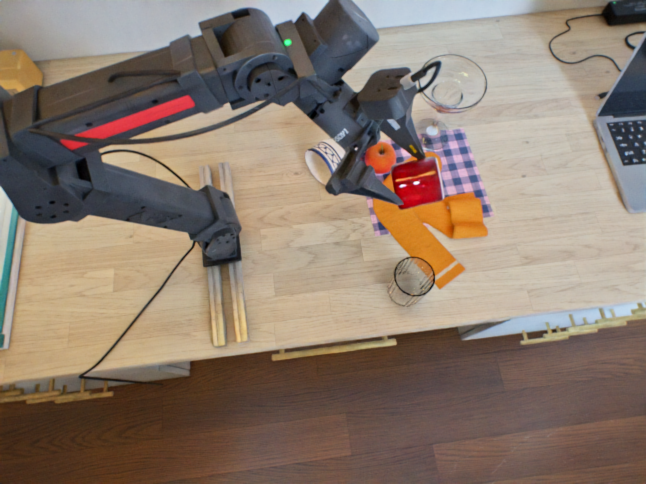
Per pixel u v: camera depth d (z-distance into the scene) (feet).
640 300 2.478
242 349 2.376
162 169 2.790
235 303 2.401
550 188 2.734
